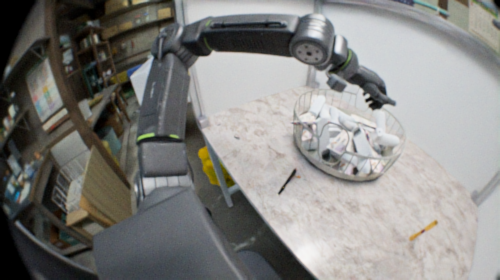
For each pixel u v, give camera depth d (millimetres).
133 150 1633
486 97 170
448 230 239
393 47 475
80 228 562
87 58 1371
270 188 425
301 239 319
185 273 101
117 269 84
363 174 445
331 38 196
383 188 404
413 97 495
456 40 209
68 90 499
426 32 312
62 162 611
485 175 216
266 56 691
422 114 483
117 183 1006
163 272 97
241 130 614
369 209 359
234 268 110
